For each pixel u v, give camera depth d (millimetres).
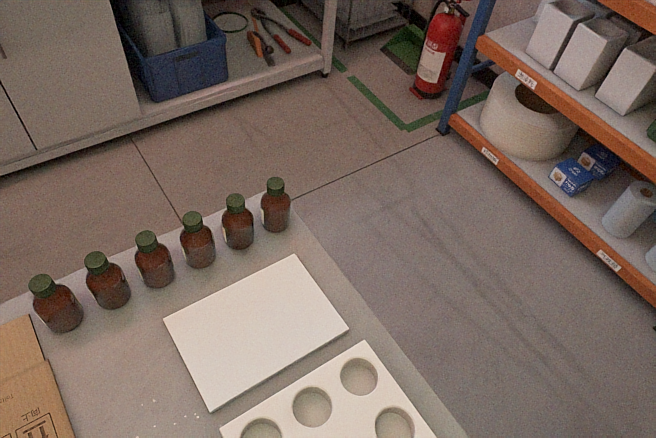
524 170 1993
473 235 1925
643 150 1544
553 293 1792
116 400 683
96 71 1760
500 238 1926
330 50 2331
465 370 1590
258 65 2273
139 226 1828
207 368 709
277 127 2208
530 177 1974
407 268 1808
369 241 1868
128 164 2007
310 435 640
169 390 696
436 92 2382
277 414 653
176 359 724
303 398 694
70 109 1806
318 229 1884
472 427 1484
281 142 2152
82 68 1724
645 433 1514
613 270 1784
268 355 728
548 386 1580
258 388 707
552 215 1917
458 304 1734
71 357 714
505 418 1508
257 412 653
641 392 1592
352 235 1879
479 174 2128
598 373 1620
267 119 2234
